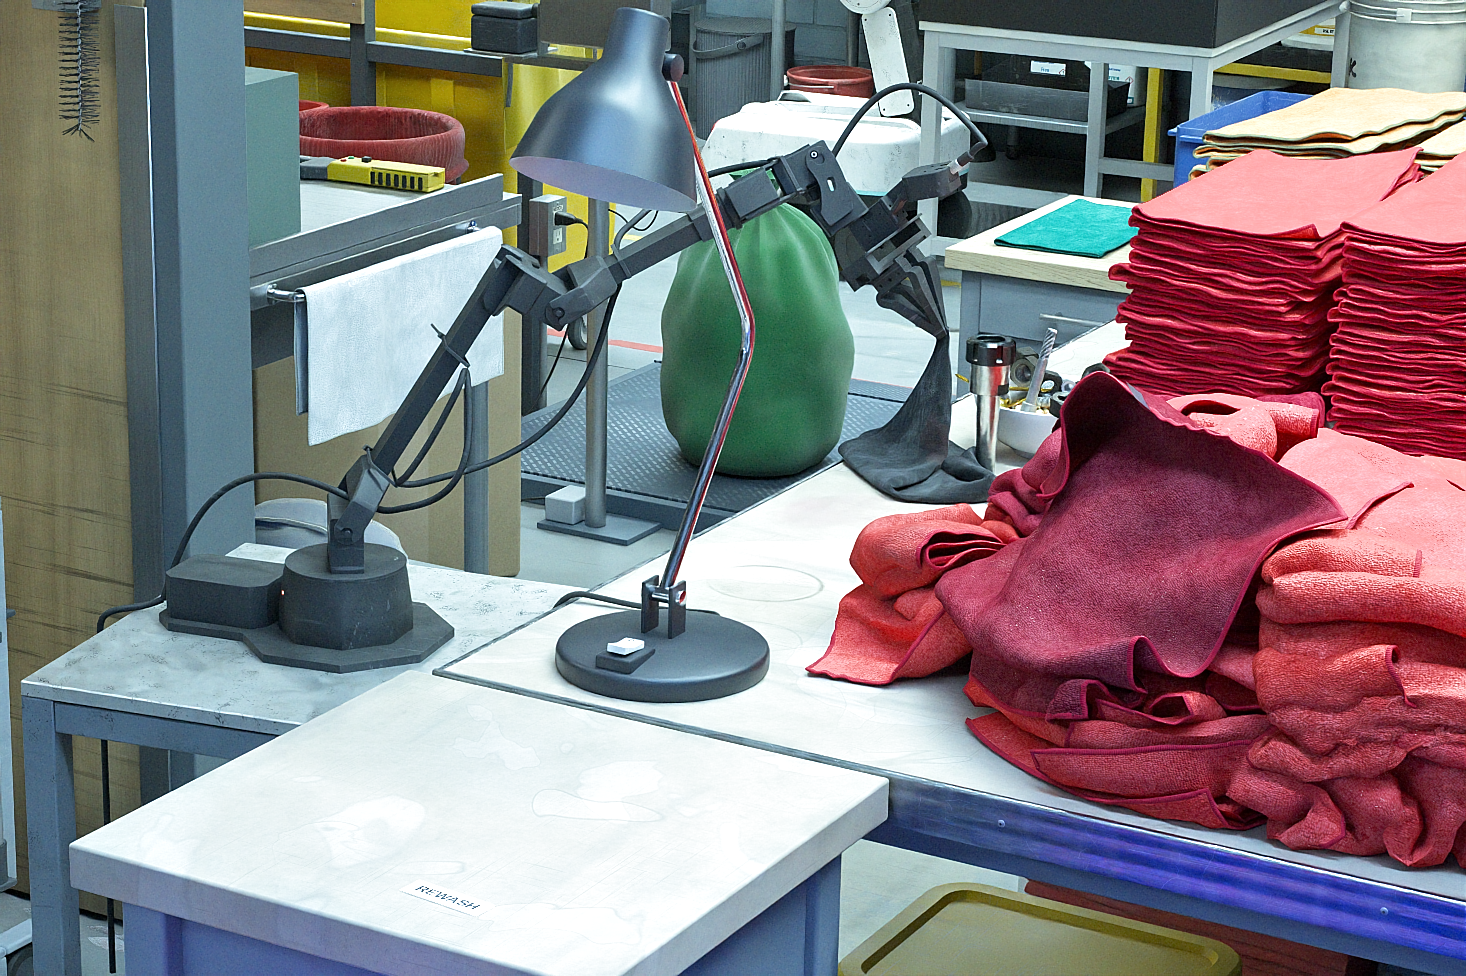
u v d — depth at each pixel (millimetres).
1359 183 3515
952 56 9075
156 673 3140
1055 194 9112
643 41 2445
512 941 2150
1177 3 7070
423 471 5572
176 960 2311
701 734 2527
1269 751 2311
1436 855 2288
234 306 4063
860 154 7885
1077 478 2528
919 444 3213
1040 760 2411
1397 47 7422
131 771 4207
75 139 3987
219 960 2300
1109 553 2457
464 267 4547
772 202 3145
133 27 3893
